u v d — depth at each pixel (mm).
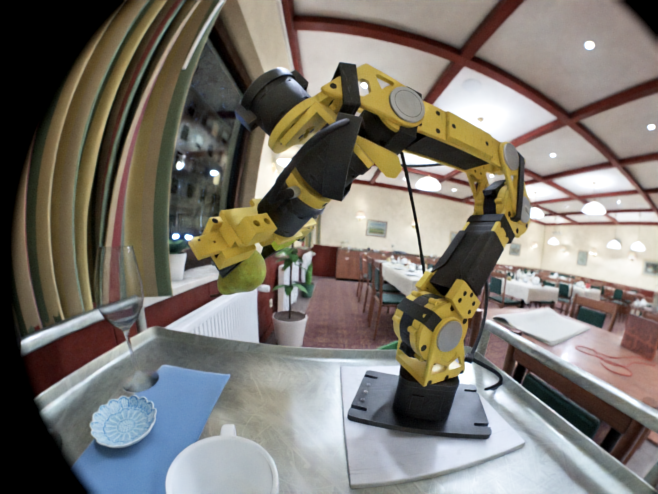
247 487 129
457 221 6621
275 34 940
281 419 248
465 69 1454
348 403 295
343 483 167
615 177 2289
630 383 368
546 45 870
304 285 3690
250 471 141
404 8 909
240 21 579
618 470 100
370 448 213
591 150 1962
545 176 3311
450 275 275
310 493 148
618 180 2324
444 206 6473
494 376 396
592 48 660
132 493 62
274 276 2272
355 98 157
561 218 6046
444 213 6502
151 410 162
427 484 169
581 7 409
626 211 3254
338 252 5589
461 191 5686
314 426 248
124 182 244
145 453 112
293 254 1865
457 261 283
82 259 174
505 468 177
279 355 415
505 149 245
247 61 901
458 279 251
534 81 1310
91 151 152
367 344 2248
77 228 160
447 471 181
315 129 192
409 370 276
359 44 1322
